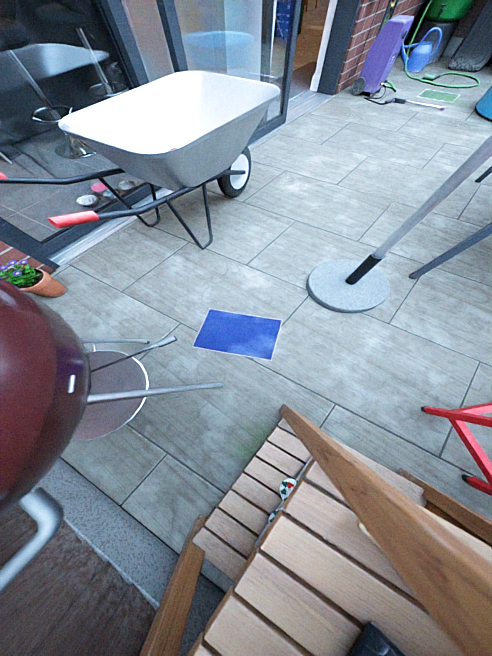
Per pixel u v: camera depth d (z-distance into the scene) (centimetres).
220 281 110.6
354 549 30.2
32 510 16.9
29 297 22.7
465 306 101.7
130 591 50.7
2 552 46.1
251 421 81.2
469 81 216.4
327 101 201.4
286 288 108.0
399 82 218.0
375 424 80.3
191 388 60.5
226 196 141.5
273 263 115.4
